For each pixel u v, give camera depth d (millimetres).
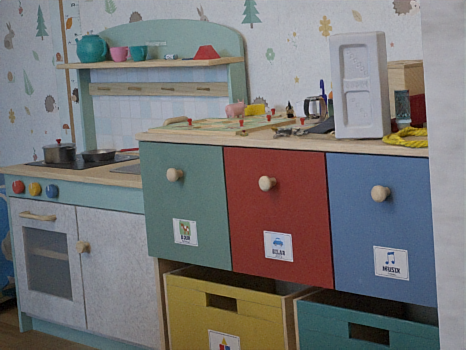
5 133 3765
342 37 2039
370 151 1977
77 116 3433
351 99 2059
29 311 3087
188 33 2948
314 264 2125
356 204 2024
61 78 3470
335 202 2062
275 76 2770
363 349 2085
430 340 1963
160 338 2548
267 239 2212
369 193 1998
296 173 2128
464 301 283
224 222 2303
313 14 2647
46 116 3564
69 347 2955
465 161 277
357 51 2042
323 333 2158
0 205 3358
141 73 3120
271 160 2174
